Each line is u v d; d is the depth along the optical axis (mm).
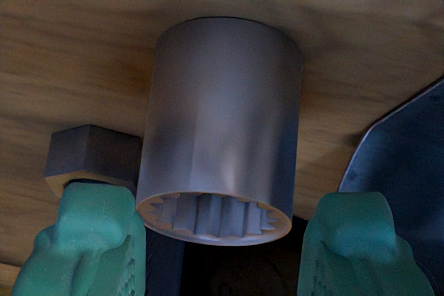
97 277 188
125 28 256
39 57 276
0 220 416
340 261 196
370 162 301
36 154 343
